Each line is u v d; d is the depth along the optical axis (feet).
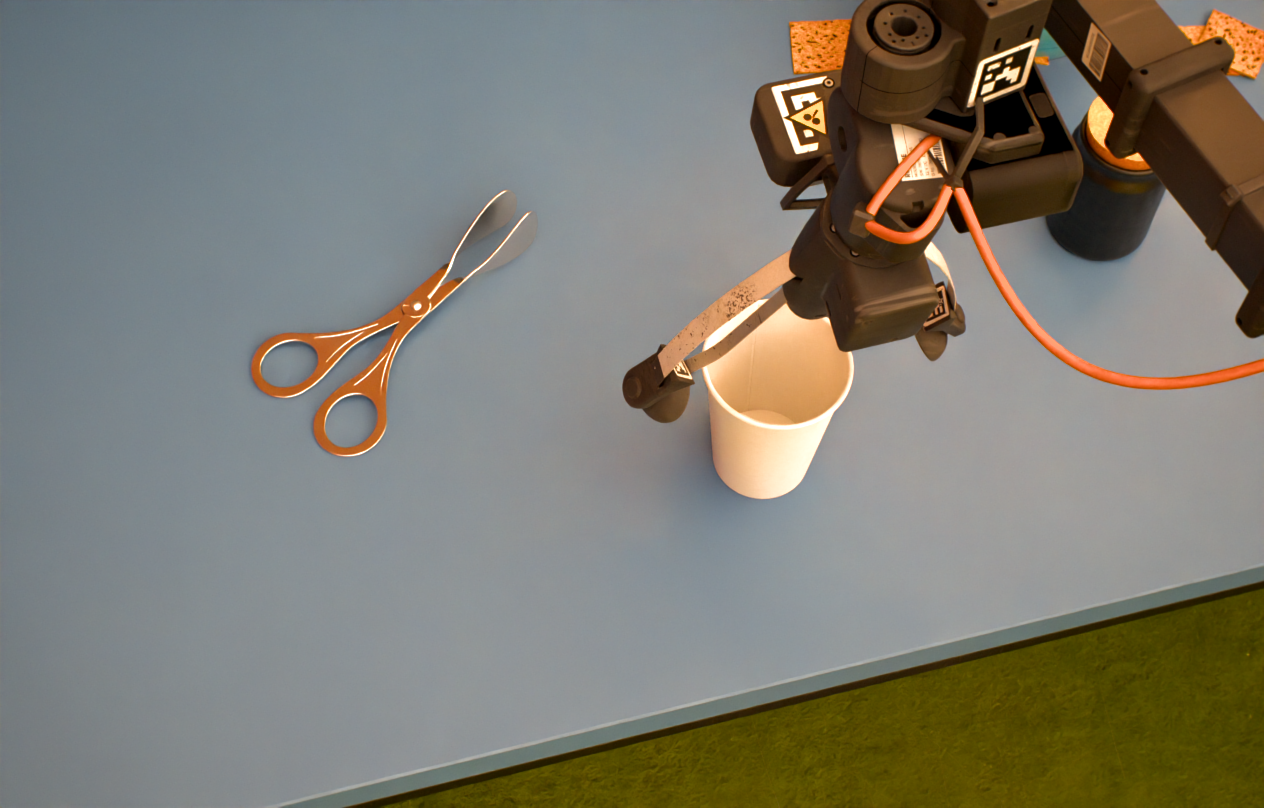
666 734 3.936
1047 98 2.784
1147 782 6.112
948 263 4.306
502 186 4.374
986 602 3.877
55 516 3.904
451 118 4.471
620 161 4.423
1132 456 4.065
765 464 3.820
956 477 4.024
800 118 3.066
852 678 3.857
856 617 3.850
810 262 2.986
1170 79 2.530
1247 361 4.198
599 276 4.255
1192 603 4.124
